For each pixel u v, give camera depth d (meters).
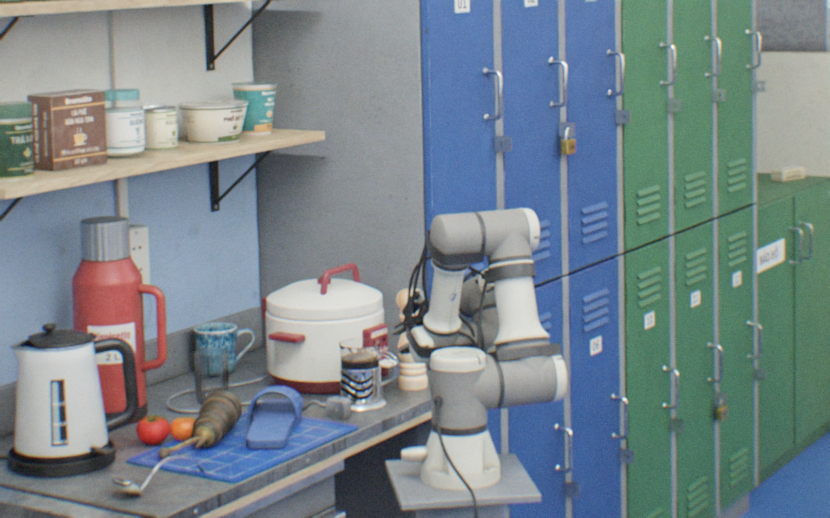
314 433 3.015
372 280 3.536
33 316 3.129
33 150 2.881
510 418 3.745
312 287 3.343
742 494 4.944
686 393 4.574
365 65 3.500
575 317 4.001
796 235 5.407
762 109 5.914
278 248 3.663
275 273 3.674
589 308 4.053
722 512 4.896
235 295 3.634
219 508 2.713
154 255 3.409
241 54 3.629
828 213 5.677
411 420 3.195
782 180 5.672
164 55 3.418
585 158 4.022
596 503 4.124
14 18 2.850
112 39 3.273
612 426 4.188
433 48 3.430
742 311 4.904
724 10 4.727
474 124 3.577
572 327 3.989
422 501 2.618
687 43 4.515
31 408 2.819
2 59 3.046
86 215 3.240
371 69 3.492
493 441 3.683
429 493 2.655
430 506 2.618
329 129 3.563
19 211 3.092
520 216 2.797
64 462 2.813
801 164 5.855
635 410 4.300
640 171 4.286
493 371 2.701
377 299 3.335
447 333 2.833
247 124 3.464
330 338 3.265
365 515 3.597
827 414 5.725
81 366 2.834
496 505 2.690
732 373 4.852
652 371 4.382
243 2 3.630
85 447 2.829
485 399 2.694
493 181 3.652
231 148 3.254
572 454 3.917
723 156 4.750
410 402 3.217
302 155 3.607
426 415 3.240
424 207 3.457
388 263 3.510
